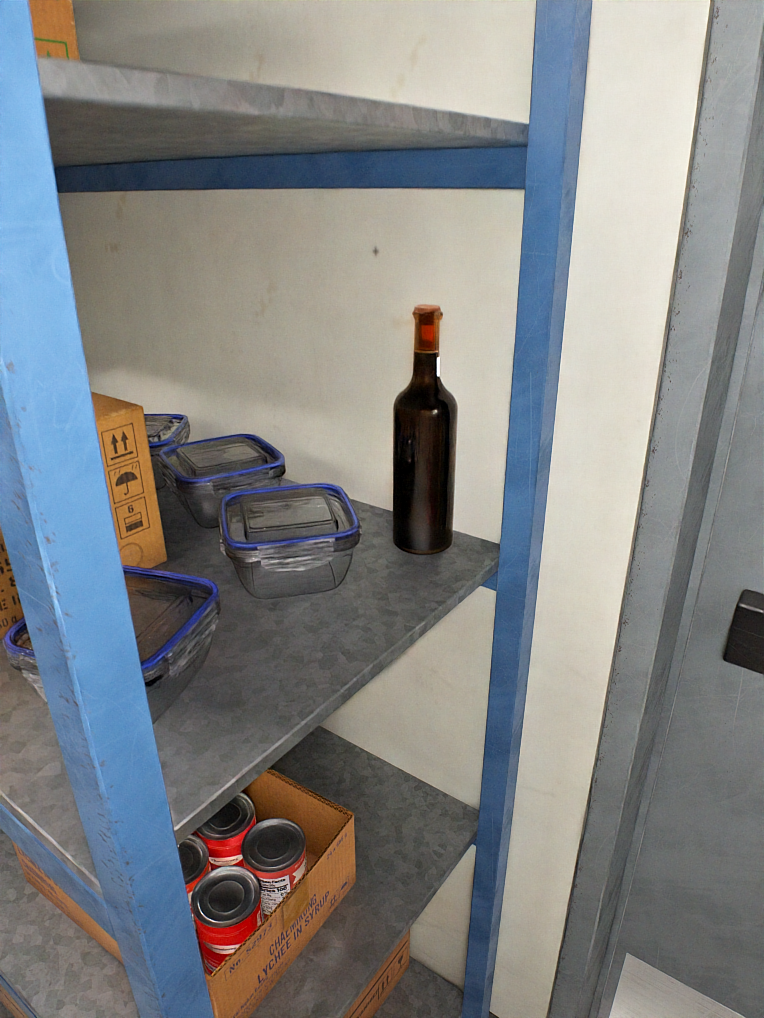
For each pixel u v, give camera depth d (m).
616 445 0.772
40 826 0.500
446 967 1.331
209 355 1.121
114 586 0.357
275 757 0.581
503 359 0.817
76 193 1.184
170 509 0.999
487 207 0.764
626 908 1.185
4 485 0.320
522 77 0.694
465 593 0.811
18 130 0.265
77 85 0.317
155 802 0.420
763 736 0.930
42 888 0.947
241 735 0.588
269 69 0.868
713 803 1.012
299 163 0.858
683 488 0.738
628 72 0.636
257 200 0.953
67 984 0.847
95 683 0.362
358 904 0.955
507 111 0.715
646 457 0.762
